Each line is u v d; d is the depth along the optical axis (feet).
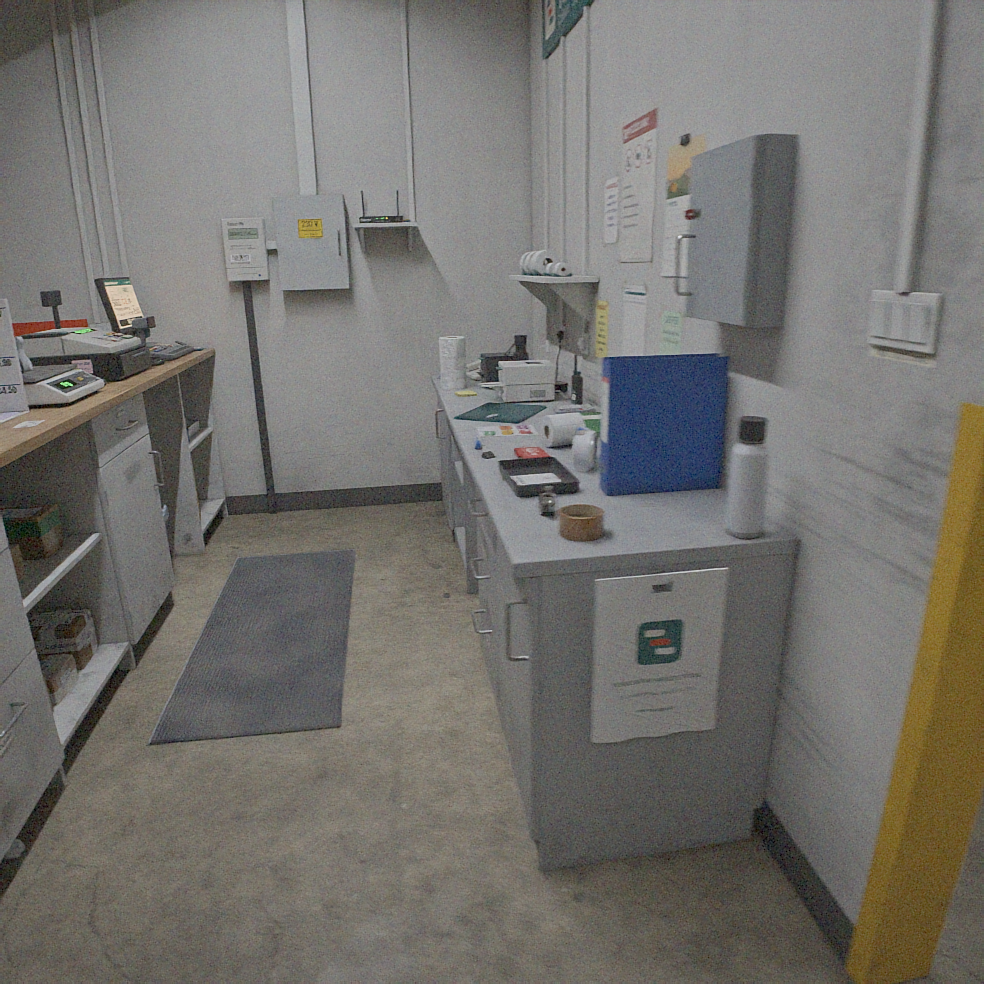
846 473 4.024
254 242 11.247
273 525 12.215
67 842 5.342
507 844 5.332
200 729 6.722
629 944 4.474
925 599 3.442
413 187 11.594
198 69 10.577
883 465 3.699
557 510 5.169
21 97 10.288
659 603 4.399
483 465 6.369
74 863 5.141
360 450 12.788
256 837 5.424
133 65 10.414
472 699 7.184
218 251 11.424
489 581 6.406
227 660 7.940
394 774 6.120
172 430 10.409
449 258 12.025
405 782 6.021
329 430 12.593
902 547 3.591
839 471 4.090
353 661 7.926
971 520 3.113
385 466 12.948
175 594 9.649
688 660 4.564
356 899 4.862
